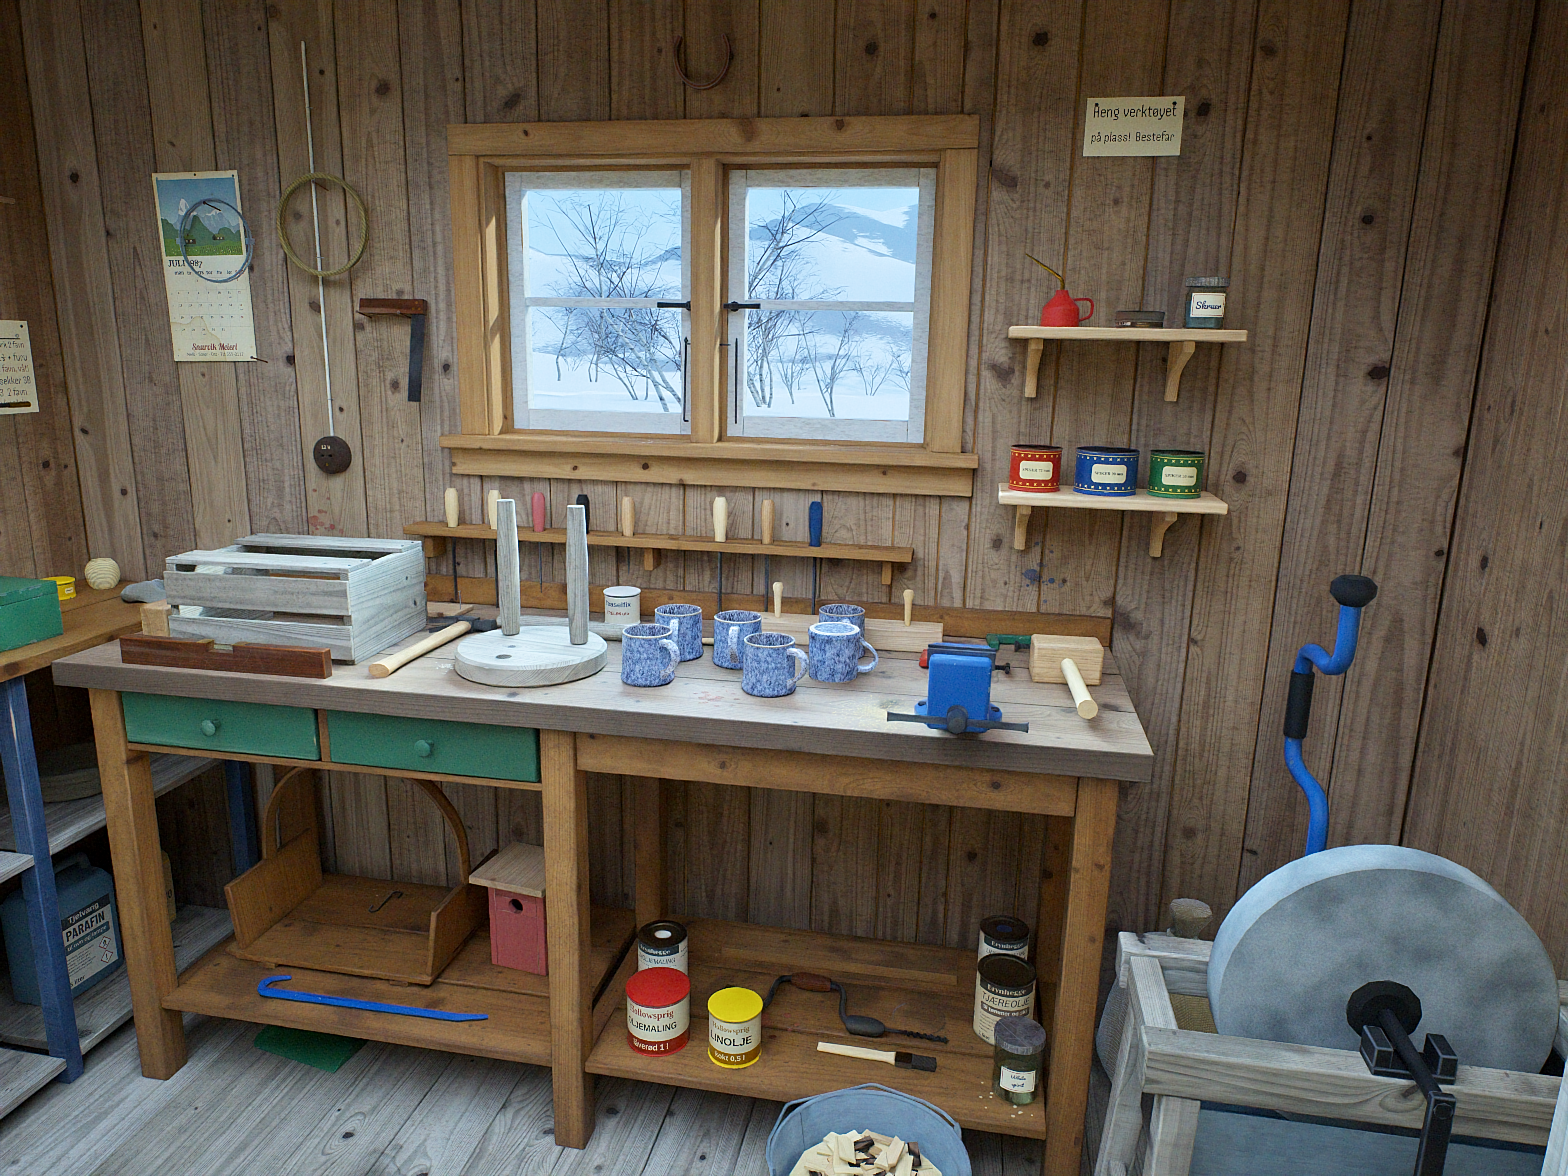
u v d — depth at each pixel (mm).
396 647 2006
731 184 2140
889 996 2117
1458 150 1823
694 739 1678
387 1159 1904
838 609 2035
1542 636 1629
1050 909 2173
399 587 2033
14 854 1960
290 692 1798
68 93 2275
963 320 2022
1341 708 2068
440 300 2223
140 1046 2080
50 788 2166
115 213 2320
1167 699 2126
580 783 1799
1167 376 1976
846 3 1953
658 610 1980
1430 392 1914
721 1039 1890
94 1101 2030
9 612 1933
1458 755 1882
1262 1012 1340
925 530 2142
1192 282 1844
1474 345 1884
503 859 2196
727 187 2129
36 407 2358
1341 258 1892
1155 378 1997
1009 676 1904
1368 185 1859
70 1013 2064
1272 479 1995
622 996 2100
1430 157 1833
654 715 1681
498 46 2087
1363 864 1282
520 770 1789
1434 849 1955
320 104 2178
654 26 2023
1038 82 1921
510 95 2104
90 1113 1998
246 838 2552
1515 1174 1289
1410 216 1858
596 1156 1922
